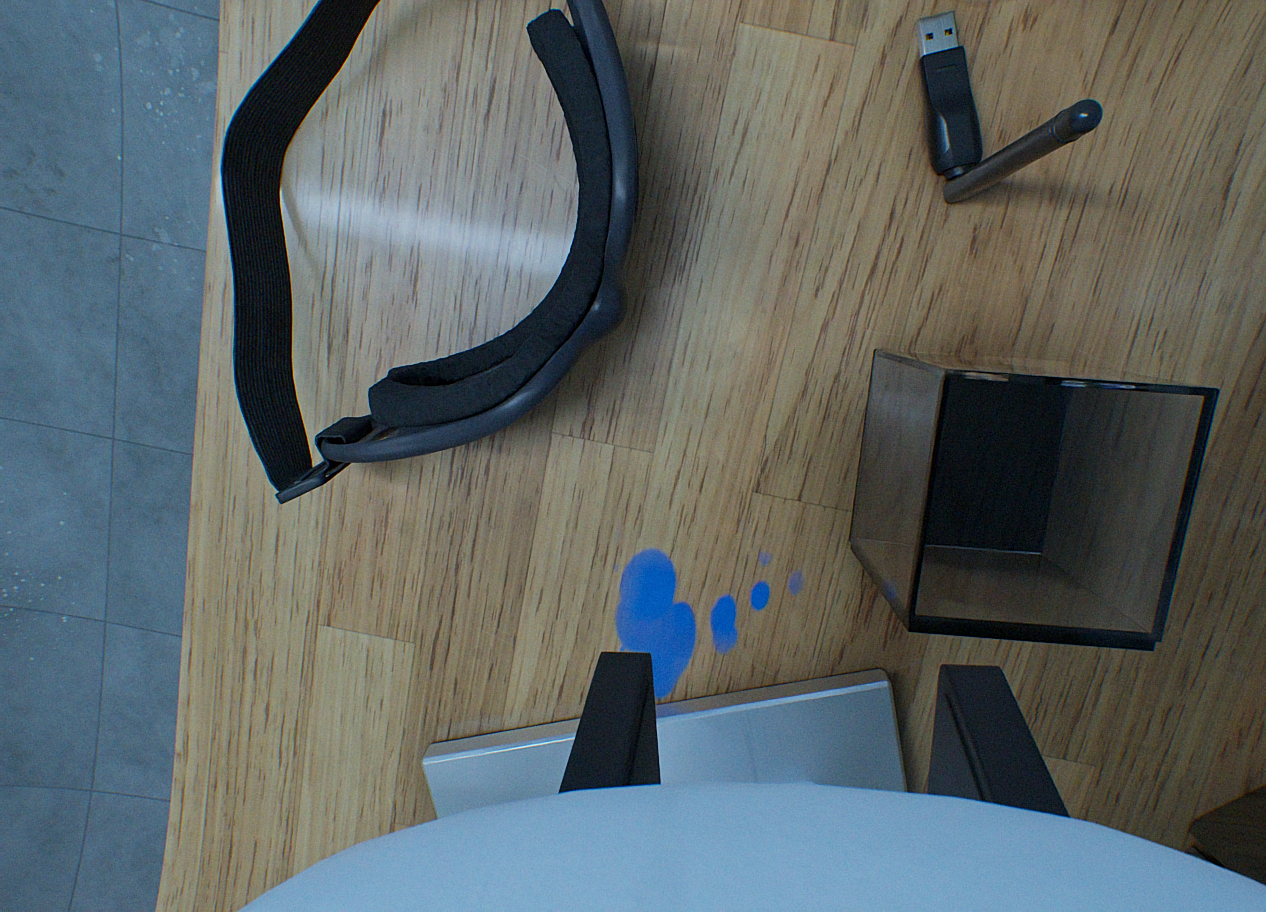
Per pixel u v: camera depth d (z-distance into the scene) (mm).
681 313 287
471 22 269
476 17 268
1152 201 272
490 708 325
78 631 1337
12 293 1217
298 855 344
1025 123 269
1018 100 267
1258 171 269
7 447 1271
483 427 217
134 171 1170
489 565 311
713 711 307
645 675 59
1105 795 322
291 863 345
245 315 261
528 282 287
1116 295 279
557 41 205
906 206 276
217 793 339
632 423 296
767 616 311
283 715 329
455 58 272
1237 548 297
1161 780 319
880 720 304
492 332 291
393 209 283
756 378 291
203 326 295
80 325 1223
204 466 307
